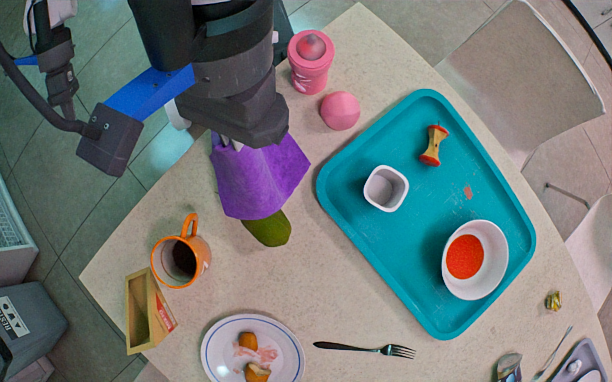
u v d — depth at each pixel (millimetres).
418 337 595
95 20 1366
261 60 246
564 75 619
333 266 599
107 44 1362
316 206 601
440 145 600
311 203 601
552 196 1342
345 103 557
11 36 1370
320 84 563
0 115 1355
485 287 544
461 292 546
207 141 604
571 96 639
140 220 601
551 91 705
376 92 607
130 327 528
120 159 184
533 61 690
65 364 1319
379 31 610
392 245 595
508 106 900
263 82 284
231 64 228
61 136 1350
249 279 598
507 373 545
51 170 1346
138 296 596
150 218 601
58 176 1345
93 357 1322
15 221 1239
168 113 1165
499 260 549
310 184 602
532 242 577
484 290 540
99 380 1318
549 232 600
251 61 237
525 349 592
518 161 917
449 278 573
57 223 1339
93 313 1328
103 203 1341
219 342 586
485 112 945
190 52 190
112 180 1344
